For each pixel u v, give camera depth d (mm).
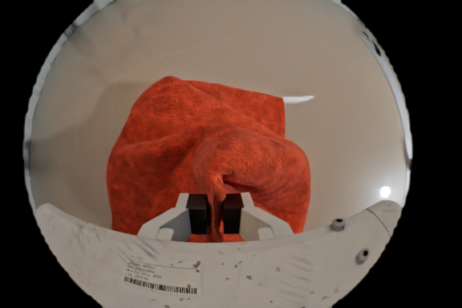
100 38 229
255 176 98
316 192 168
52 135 195
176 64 199
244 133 104
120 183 142
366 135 176
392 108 182
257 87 190
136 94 194
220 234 87
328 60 197
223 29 209
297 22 214
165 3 236
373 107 183
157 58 203
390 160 166
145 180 136
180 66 198
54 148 190
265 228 60
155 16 226
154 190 140
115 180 142
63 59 241
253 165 92
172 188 138
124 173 137
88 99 199
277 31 207
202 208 78
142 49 209
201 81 183
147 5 241
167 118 152
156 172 133
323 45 204
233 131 107
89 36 241
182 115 151
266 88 189
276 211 147
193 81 184
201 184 100
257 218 68
